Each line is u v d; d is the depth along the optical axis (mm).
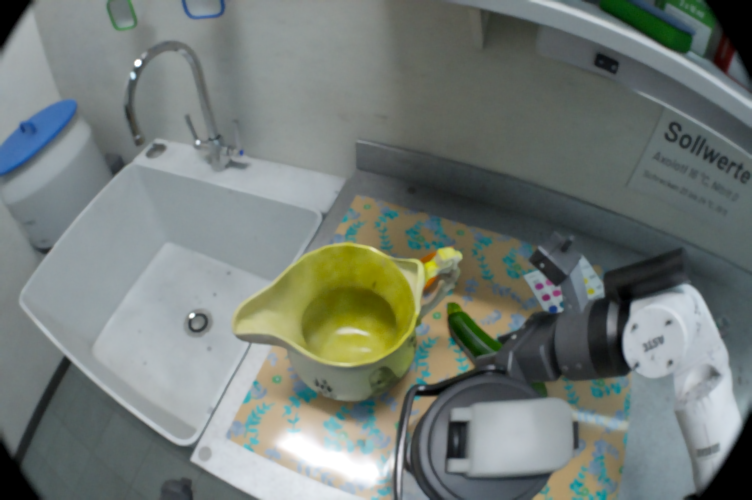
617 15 231
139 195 918
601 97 462
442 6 461
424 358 498
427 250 620
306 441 419
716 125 206
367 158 725
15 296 946
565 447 165
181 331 882
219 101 755
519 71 495
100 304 840
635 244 613
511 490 172
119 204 852
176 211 935
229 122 796
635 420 410
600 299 322
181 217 946
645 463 360
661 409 413
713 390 190
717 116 200
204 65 687
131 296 941
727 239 496
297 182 787
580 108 494
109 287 868
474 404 198
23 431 944
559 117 522
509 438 177
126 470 1027
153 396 757
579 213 625
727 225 477
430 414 208
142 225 957
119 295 911
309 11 533
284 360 492
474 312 545
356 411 448
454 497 173
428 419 206
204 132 849
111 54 729
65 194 767
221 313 924
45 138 661
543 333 378
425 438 198
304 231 790
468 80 542
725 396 182
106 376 610
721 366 207
